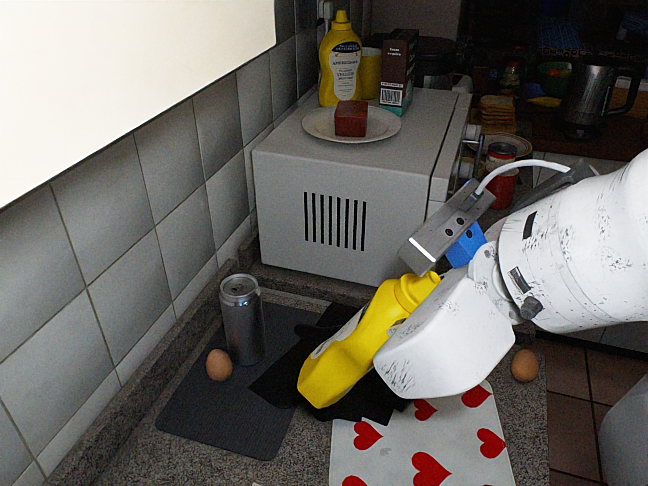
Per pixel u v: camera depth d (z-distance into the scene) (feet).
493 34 19.628
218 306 3.161
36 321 1.870
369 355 1.483
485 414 2.566
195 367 2.828
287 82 3.748
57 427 2.076
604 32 11.571
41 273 1.852
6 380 1.788
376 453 2.387
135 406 2.476
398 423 2.522
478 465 2.336
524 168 4.763
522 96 6.469
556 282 0.931
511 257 1.012
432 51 3.950
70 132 0.482
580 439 5.776
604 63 5.005
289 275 3.425
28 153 0.441
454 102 3.679
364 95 3.694
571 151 5.285
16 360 1.814
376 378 2.727
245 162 3.313
